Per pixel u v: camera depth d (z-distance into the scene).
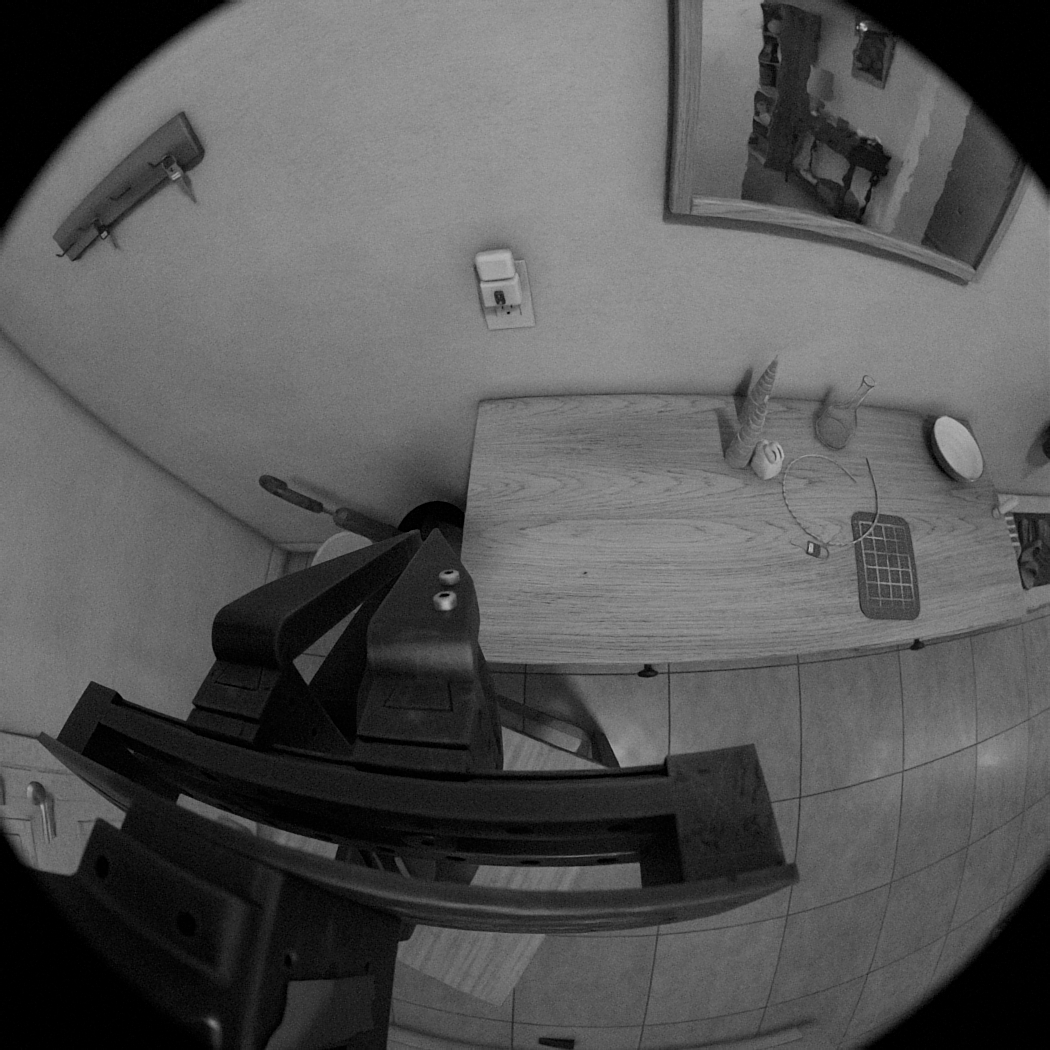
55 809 0.396
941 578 0.506
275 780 0.054
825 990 0.650
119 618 0.779
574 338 0.599
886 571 0.527
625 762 1.170
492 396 0.734
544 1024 0.783
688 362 0.626
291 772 0.055
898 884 0.787
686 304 0.519
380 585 0.116
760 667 1.222
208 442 0.846
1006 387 0.481
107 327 0.455
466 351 0.630
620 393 0.712
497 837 0.056
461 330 0.589
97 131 0.141
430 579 0.093
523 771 0.060
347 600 0.098
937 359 0.494
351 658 0.109
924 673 1.092
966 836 0.769
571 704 1.261
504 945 0.434
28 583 0.488
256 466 0.963
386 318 0.560
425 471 0.989
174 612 0.994
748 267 0.444
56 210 0.201
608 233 0.429
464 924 0.051
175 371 0.605
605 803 0.052
